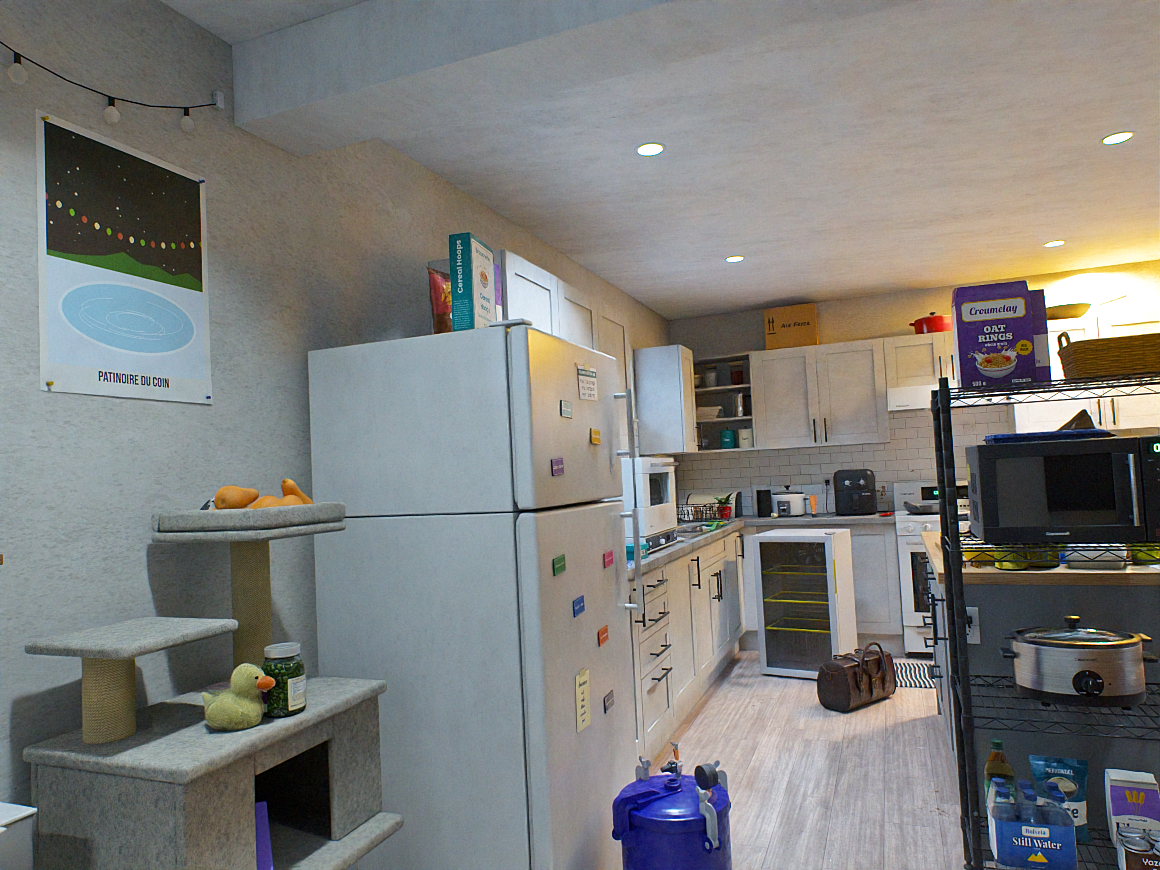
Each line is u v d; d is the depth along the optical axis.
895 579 4.977
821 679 4.022
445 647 2.012
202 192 1.952
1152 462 1.933
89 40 1.694
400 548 2.072
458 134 2.678
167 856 1.306
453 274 2.094
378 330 2.602
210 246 1.967
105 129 1.716
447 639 2.010
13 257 1.515
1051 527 2.011
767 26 1.726
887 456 5.557
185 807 1.301
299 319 2.251
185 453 1.857
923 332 5.257
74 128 1.647
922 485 5.385
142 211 1.788
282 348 2.180
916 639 4.896
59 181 1.610
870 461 5.599
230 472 1.980
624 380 4.002
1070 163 3.236
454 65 1.823
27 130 1.556
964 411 5.379
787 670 4.608
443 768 2.005
